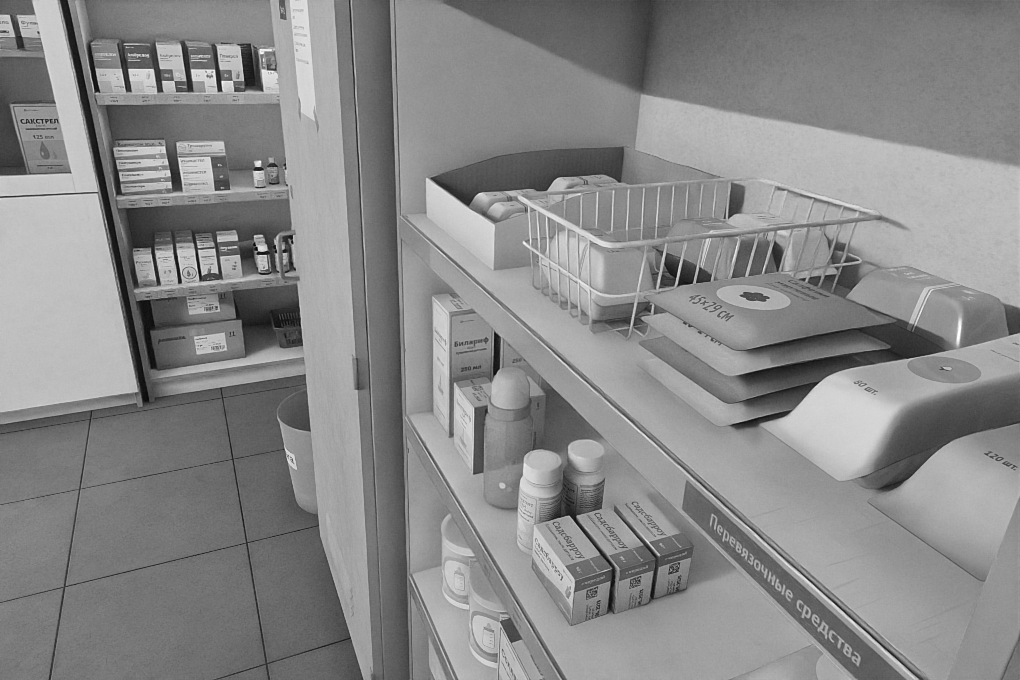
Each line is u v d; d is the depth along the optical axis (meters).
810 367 0.483
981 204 0.597
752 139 0.820
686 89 0.912
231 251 2.408
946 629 0.323
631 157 0.985
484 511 0.857
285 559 1.793
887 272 0.580
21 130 2.185
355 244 0.959
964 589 0.346
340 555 1.465
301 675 1.489
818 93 0.729
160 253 2.320
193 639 1.564
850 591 0.342
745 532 0.383
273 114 2.587
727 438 0.461
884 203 0.678
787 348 0.466
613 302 0.587
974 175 0.599
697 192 0.807
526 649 0.848
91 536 1.850
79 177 2.086
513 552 0.794
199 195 2.267
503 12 0.880
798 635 0.702
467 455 0.930
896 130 0.657
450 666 1.020
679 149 0.941
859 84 0.685
